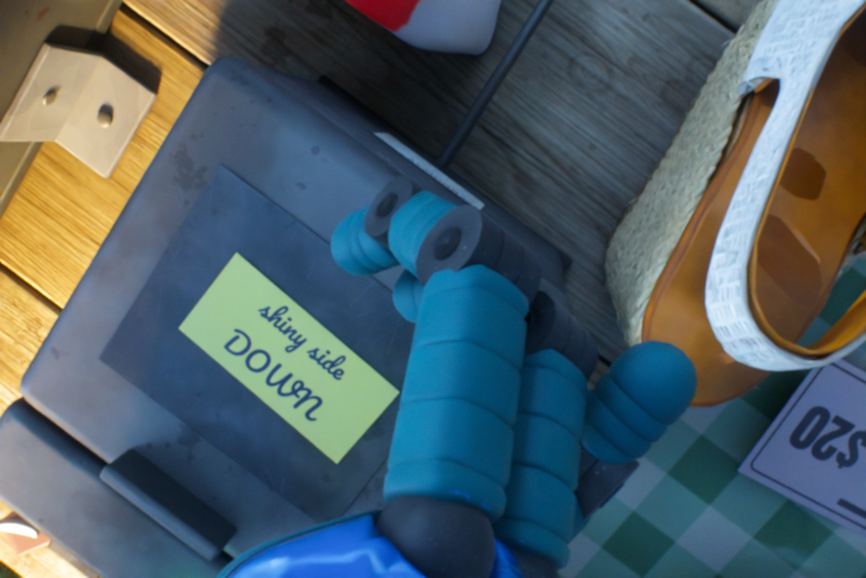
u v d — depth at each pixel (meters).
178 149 0.254
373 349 0.255
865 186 0.259
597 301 0.366
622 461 0.147
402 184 0.160
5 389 0.424
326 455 0.264
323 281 0.253
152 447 0.274
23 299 0.412
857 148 0.263
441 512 0.108
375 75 0.364
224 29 0.371
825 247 0.248
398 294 0.177
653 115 0.348
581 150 0.355
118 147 0.385
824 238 0.248
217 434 0.269
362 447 0.262
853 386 0.344
